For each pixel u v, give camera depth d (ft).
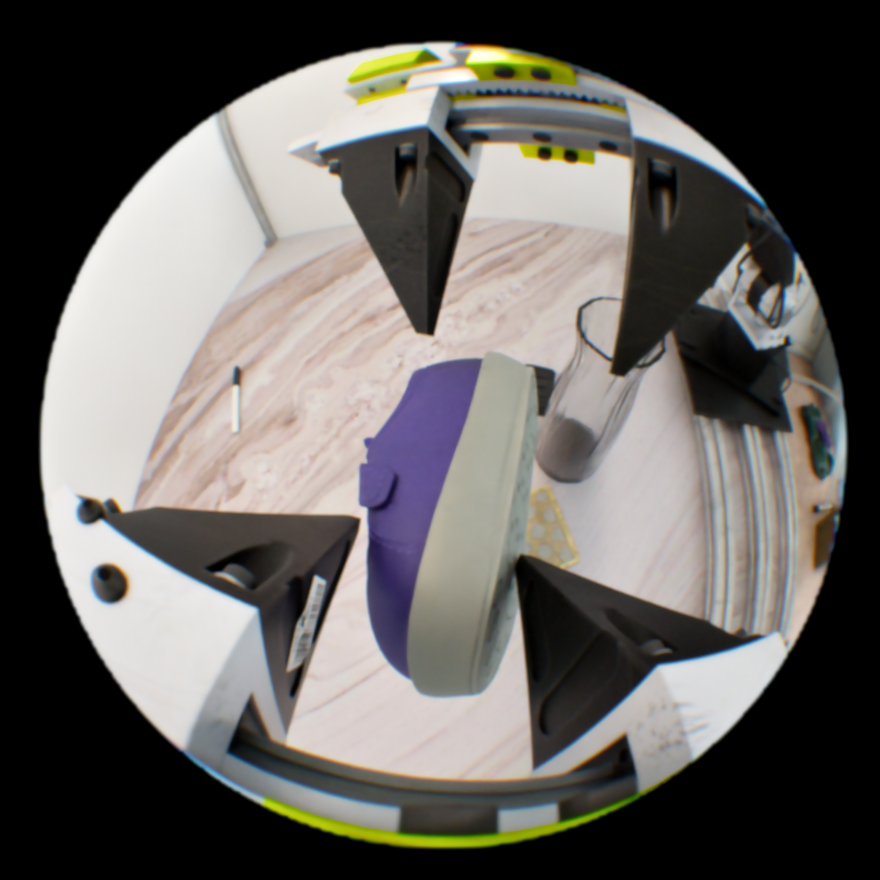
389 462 0.328
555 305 1.607
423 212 0.263
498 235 1.932
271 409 1.513
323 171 1.750
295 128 1.364
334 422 1.438
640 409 1.315
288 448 1.410
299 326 1.740
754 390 1.123
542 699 0.175
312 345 1.658
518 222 1.997
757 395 1.111
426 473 0.299
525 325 1.562
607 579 1.055
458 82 0.177
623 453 1.243
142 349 1.359
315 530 0.222
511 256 1.816
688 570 1.012
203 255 1.647
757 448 1.065
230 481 1.373
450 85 0.184
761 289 0.774
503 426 0.326
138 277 1.164
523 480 0.339
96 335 0.966
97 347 0.998
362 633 1.065
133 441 1.382
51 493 0.653
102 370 1.075
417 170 0.240
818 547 2.395
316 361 1.605
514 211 1.957
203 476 1.402
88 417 1.011
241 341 1.770
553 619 0.206
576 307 1.592
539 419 1.344
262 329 1.784
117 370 1.193
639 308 0.230
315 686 0.981
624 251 1.800
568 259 1.775
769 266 0.641
